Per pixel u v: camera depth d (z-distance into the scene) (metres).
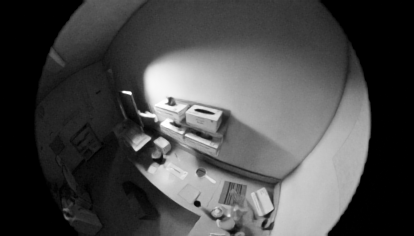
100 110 1.748
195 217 0.991
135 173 1.529
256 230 0.341
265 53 0.296
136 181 1.390
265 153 0.569
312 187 0.202
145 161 0.929
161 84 0.712
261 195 0.547
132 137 0.885
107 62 1.196
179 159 0.984
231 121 0.583
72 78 0.664
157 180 0.766
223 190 0.703
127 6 0.217
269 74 0.338
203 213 0.540
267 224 0.299
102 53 0.974
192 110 0.566
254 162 0.664
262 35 0.253
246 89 0.437
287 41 0.204
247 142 0.603
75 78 0.762
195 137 0.651
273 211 0.405
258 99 0.430
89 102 1.414
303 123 0.335
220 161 0.855
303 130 0.348
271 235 0.212
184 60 0.507
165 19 0.371
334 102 0.156
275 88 0.355
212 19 0.299
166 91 0.726
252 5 0.170
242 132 0.583
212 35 0.356
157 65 0.623
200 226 0.444
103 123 1.912
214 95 0.547
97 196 0.772
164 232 0.712
